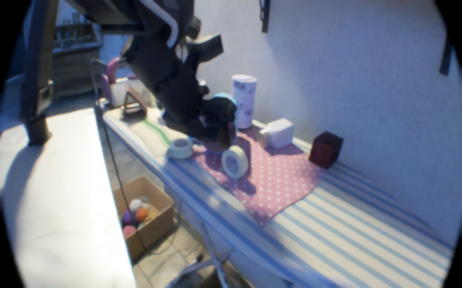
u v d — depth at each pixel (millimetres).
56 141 521
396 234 340
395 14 423
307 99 633
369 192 431
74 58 3181
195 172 449
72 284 244
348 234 339
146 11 192
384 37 454
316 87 604
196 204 385
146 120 642
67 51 3063
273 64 677
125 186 1498
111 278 260
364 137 550
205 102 311
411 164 485
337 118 588
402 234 340
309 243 322
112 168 1958
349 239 331
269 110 737
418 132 457
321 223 357
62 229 309
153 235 1325
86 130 580
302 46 598
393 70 461
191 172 448
